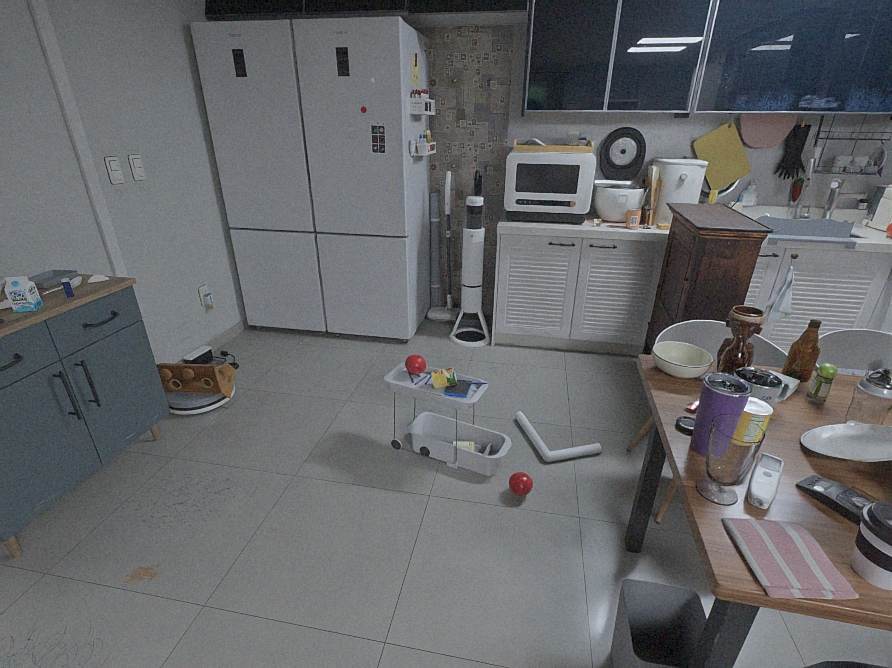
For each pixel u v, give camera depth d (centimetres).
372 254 291.5
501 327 307.7
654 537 171.4
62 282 166.2
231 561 160.7
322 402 251.1
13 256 182.8
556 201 275.5
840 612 70.2
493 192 328.0
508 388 265.8
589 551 165.6
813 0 228.4
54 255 198.5
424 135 282.7
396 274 294.2
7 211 179.4
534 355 303.4
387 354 302.9
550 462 208.6
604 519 179.0
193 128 271.2
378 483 195.6
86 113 207.0
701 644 93.6
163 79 247.0
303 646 135.0
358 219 283.6
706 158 290.8
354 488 192.9
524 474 187.7
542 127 304.7
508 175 274.3
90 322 174.2
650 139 296.0
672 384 128.6
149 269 248.7
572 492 191.8
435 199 329.9
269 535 170.8
